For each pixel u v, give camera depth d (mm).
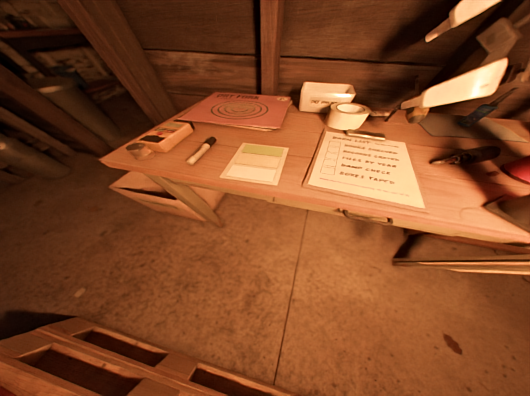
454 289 783
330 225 1016
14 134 1332
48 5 1703
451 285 795
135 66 603
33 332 554
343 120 401
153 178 419
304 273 824
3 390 391
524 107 512
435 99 251
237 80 638
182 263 850
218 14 472
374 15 409
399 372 598
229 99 529
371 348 640
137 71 620
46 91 1132
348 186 277
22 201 1115
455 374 596
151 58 633
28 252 879
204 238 947
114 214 1052
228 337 657
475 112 418
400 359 620
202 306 726
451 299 755
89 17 492
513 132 428
